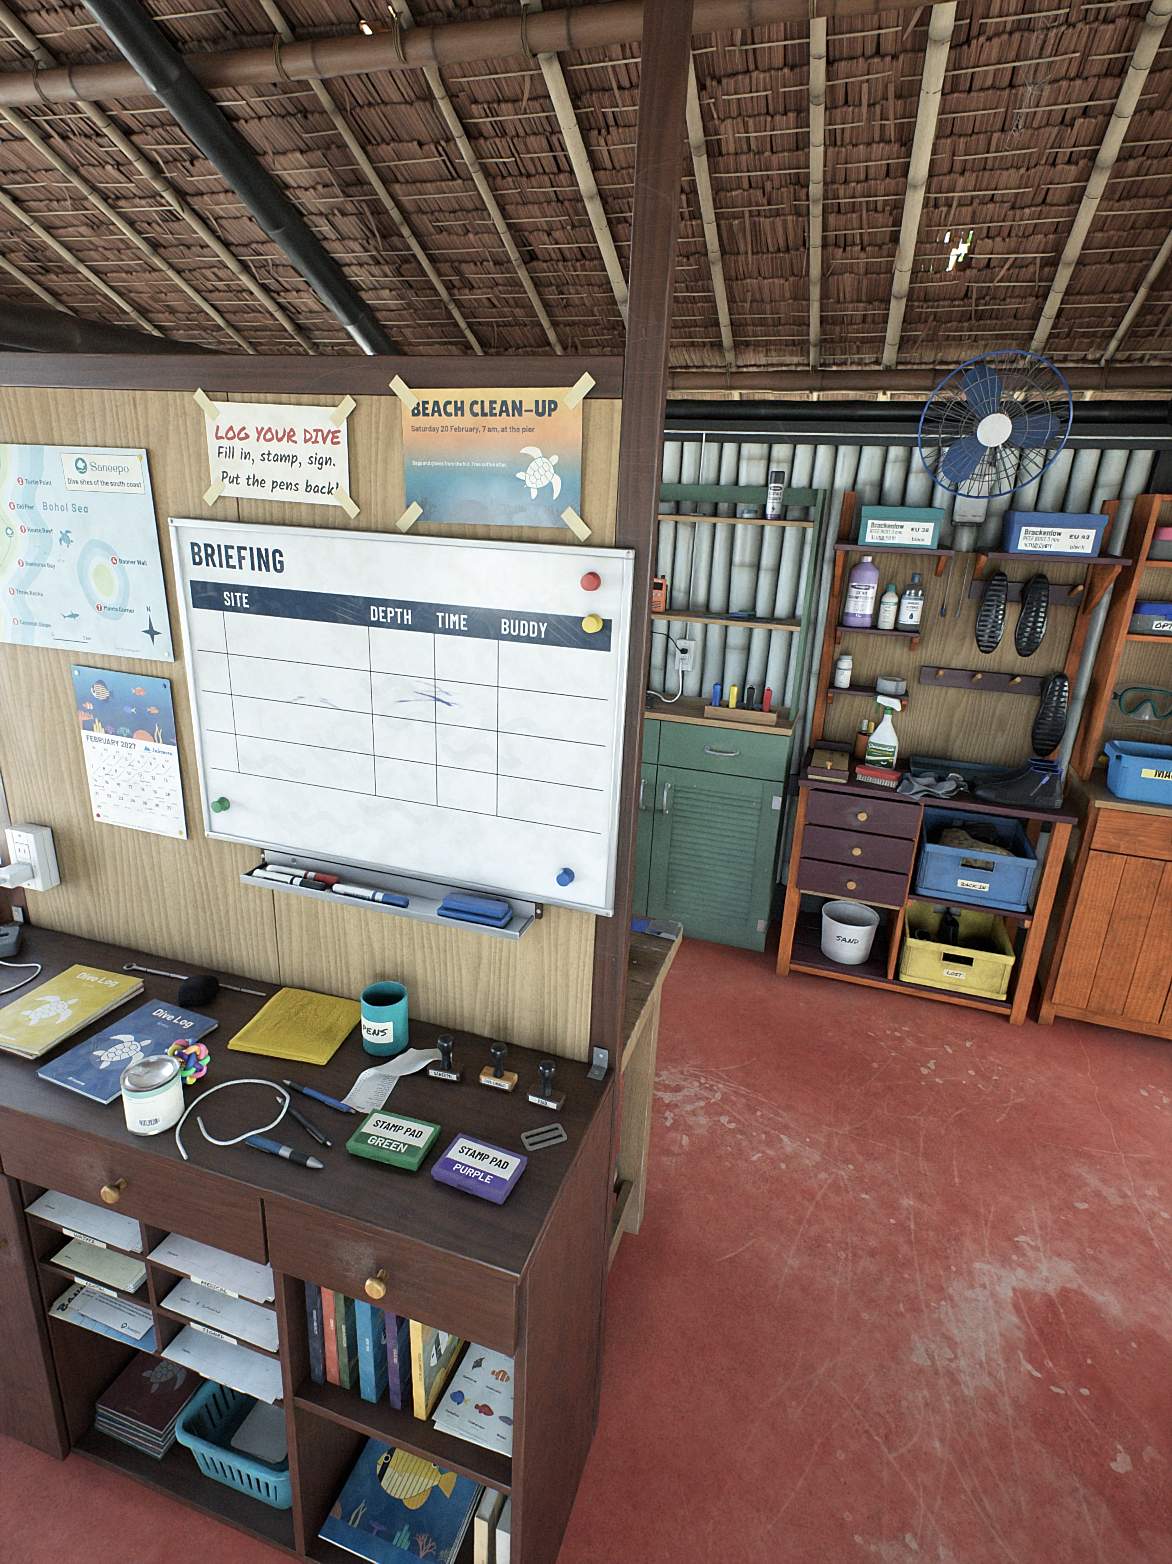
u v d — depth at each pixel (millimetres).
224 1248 1190
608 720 1170
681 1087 2578
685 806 3230
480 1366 1317
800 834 3015
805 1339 1837
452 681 1231
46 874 1617
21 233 3145
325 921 1464
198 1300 1320
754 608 3332
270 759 1382
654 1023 1877
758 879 3214
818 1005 3024
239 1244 1176
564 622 1148
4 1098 1247
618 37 1885
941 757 3172
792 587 3198
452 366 1107
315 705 1322
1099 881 2760
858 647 3151
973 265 2480
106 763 1512
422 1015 1456
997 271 2472
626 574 1097
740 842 3197
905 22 1854
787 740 3020
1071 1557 1498
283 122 2407
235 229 2894
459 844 1312
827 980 3182
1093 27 1801
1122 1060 2810
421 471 1158
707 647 3371
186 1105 1244
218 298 3302
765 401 3052
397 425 1155
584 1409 1508
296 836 1413
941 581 2996
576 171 2349
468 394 1106
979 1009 3048
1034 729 2890
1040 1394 1756
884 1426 1679
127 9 1968
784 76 2011
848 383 2955
